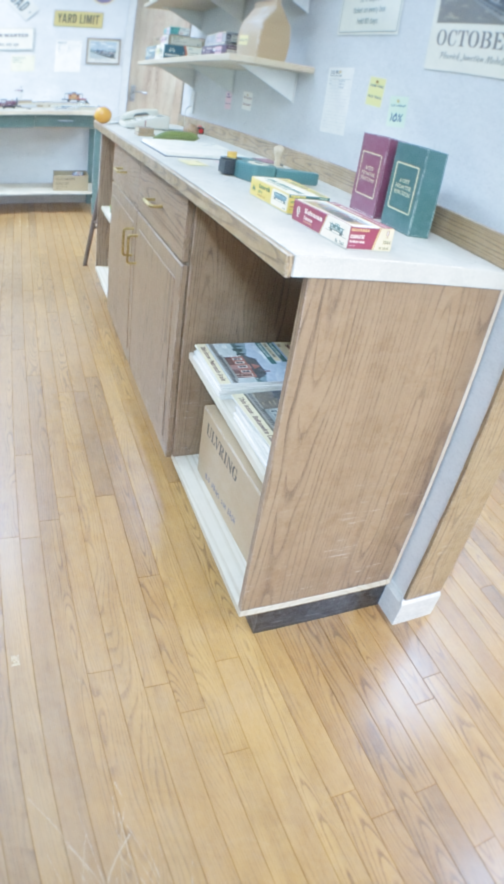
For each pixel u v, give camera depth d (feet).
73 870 2.652
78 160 15.019
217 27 7.010
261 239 2.786
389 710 3.878
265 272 4.683
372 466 3.612
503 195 3.063
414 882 2.792
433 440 3.680
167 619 4.333
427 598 4.525
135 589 4.534
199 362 4.653
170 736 3.517
